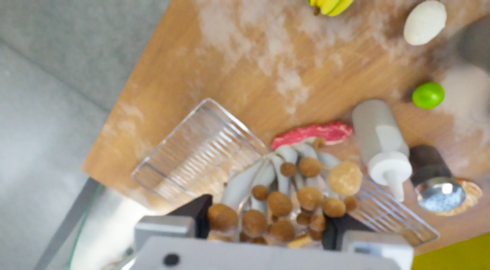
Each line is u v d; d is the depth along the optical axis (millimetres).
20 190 2531
